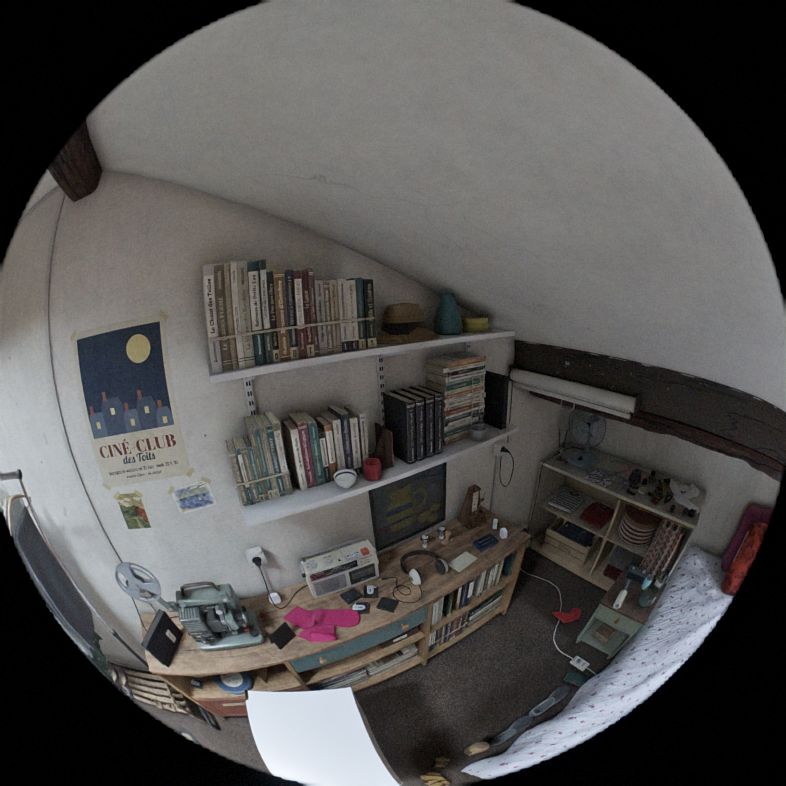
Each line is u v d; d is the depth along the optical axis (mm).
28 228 320
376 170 546
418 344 1040
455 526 1602
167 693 608
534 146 334
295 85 310
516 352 1633
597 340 1067
